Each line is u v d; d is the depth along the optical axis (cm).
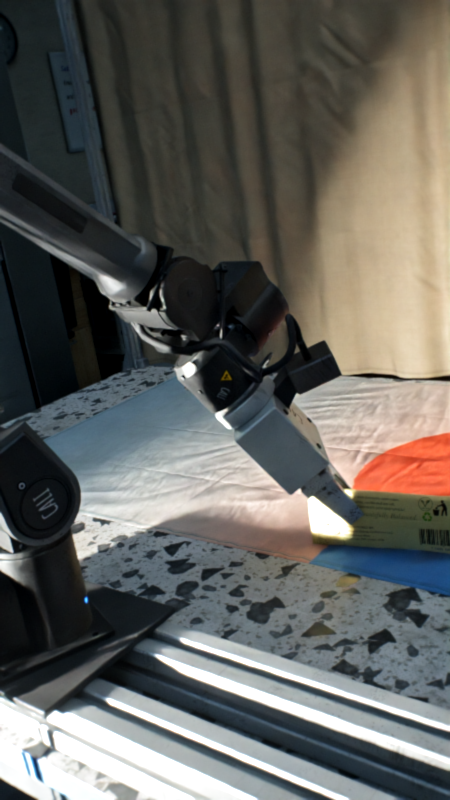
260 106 124.0
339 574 73.1
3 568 57.9
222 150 132.4
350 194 121.2
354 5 111.0
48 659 58.6
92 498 98.9
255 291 69.7
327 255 125.9
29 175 54.1
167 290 61.7
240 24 122.5
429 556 73.5
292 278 131.2
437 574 70.4
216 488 95.8
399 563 73.2
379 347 127.5
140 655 59.9
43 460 55.5
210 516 88.7
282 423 68.0
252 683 54.1
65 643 60.0
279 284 134.5
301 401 121.7
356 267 124.9
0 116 199.4
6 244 203.5
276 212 128.4
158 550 83.2
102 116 144.5
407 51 108.5
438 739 46.6
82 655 59.3
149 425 122.2
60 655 59.1
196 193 138.5
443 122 109.3
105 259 59.0
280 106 122.5
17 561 57.3
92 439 120.3
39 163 495.2
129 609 64.4
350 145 118.4
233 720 55.7
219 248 139.1
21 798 138.1
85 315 449.0
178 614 71.0
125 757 51.3
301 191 125.9
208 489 95.9
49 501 56.2
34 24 485.1
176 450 110.2
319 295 130.4
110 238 59.0
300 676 54.0
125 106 141.9
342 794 43.9
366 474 92.8
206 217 138.3
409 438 101.0
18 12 475.5
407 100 110.6
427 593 68.0
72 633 60.2
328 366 68.6
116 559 82.8
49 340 216.4
